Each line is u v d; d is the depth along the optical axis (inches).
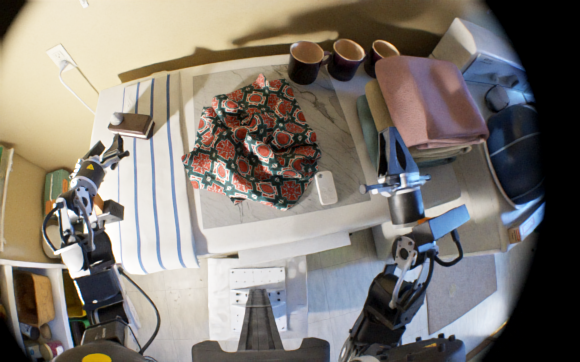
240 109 22.41
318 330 45.48
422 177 13.70
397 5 22.06
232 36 26.16
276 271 32.31
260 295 26.24
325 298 47.82
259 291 29.29
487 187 19.30
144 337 44.55
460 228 24.25
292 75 23.99
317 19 24.86
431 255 10.53
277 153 21.57
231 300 31.02
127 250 19.21
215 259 33.25
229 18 23.48
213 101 22.91
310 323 46.08
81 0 15.34
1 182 28.59
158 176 21.51
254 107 23.35
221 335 29.67
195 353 7.54
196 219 20.35
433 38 27.06
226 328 30.03
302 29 26.33
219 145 20.25
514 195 16.36
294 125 22.86
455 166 24.55
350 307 46.91
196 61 29.08
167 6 20.17
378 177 12.99
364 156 22.15
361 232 52.35
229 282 32.21
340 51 24.31
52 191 43.56
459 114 15.04
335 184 21.23
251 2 21.77
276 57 26.21
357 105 23.05
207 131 22.90
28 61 19.02
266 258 20.12
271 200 19.87
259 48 28.77
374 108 19.64
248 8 22.51
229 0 21.12
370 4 22.38
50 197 42.49
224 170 19.97
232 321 30.04
